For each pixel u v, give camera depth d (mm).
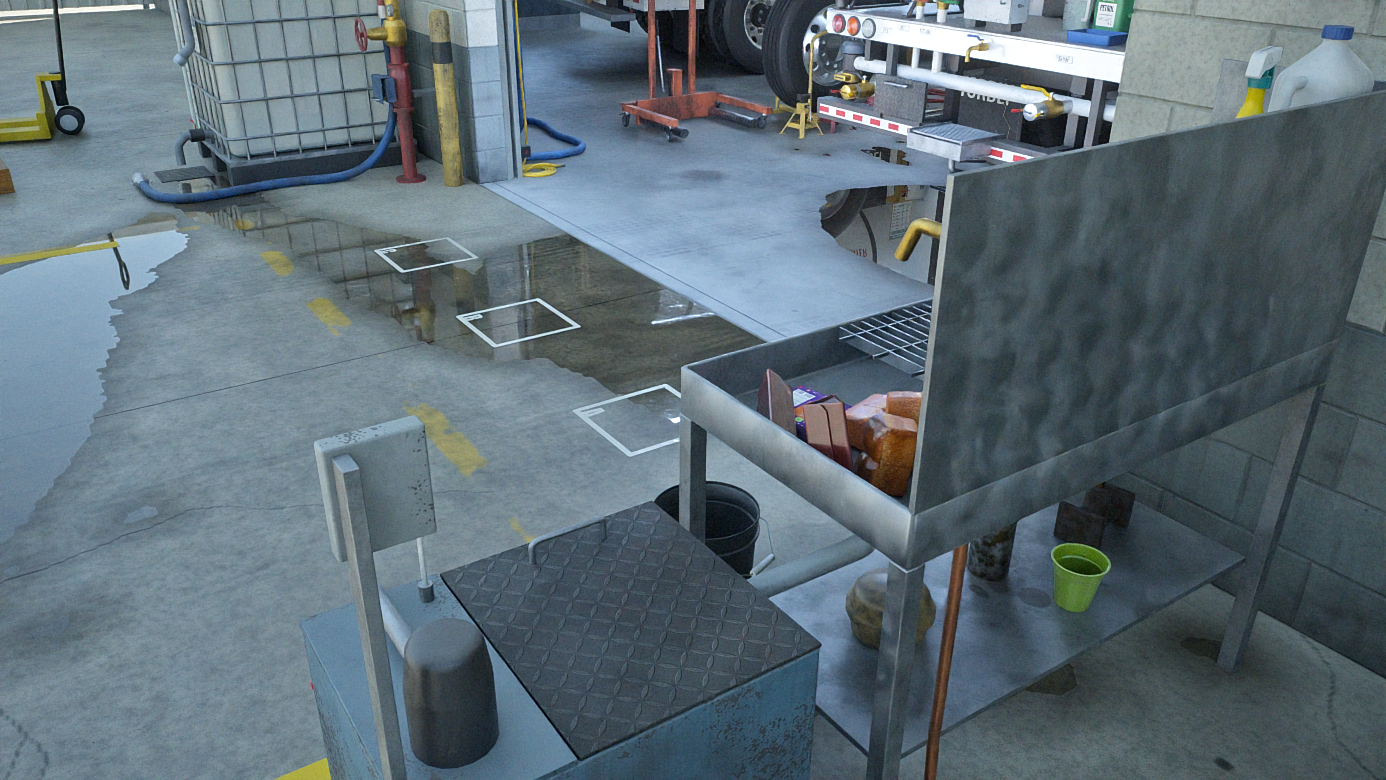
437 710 1338
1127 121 2679
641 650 1598
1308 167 1793
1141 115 2643
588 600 1708
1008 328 1482
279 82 6248
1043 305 1509
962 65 5410
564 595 1720
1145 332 1693
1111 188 1497
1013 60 4897
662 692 1516
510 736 1434
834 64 8055
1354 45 2202
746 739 1595
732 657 1585
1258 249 1800
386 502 1205
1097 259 1542
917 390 2108
